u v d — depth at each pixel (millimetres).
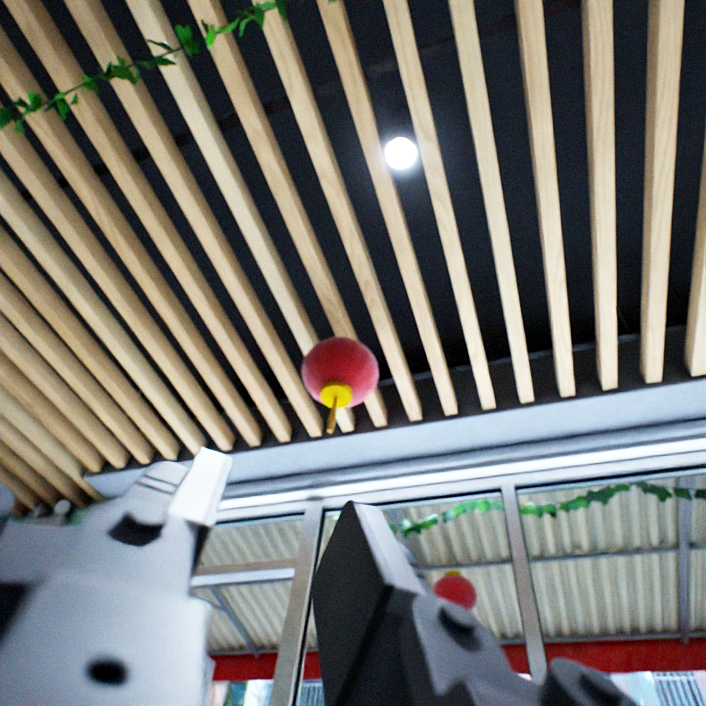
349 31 1264
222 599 3358
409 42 1241
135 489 78
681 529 2493
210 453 97
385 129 1733
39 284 1861
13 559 52
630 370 1955
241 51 1619
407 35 1232
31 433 2388
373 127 1376
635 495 2469
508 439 2102
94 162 1898
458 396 2146
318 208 1939
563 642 3123
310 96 1368
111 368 2125
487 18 1507
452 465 2172
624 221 1868
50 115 1470
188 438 2312
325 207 1934
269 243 1678
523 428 2052
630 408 1931
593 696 61
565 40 1525
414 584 75
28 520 2786
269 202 1941
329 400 1653
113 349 1993
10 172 1953
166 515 60
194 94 1376
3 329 2018
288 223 1580
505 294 1679
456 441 2138
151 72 1681
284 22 1157
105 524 55
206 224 1606
